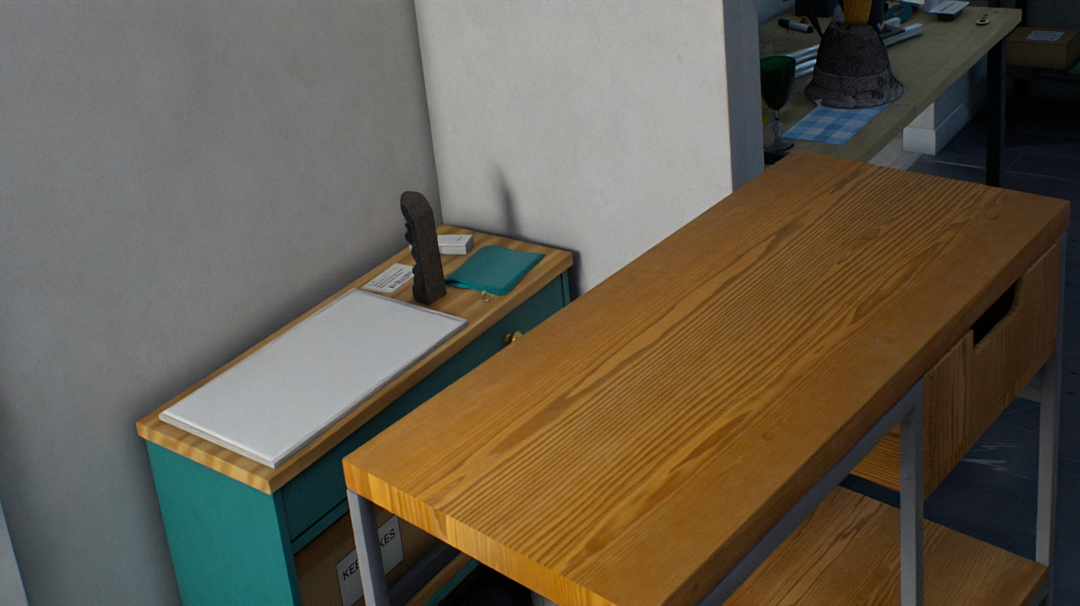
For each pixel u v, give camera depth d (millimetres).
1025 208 1904
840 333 1663
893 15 3562
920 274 1771
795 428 1488
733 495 1393
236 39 2254
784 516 1416
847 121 2952
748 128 2260
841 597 2085
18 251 1976
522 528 1395
